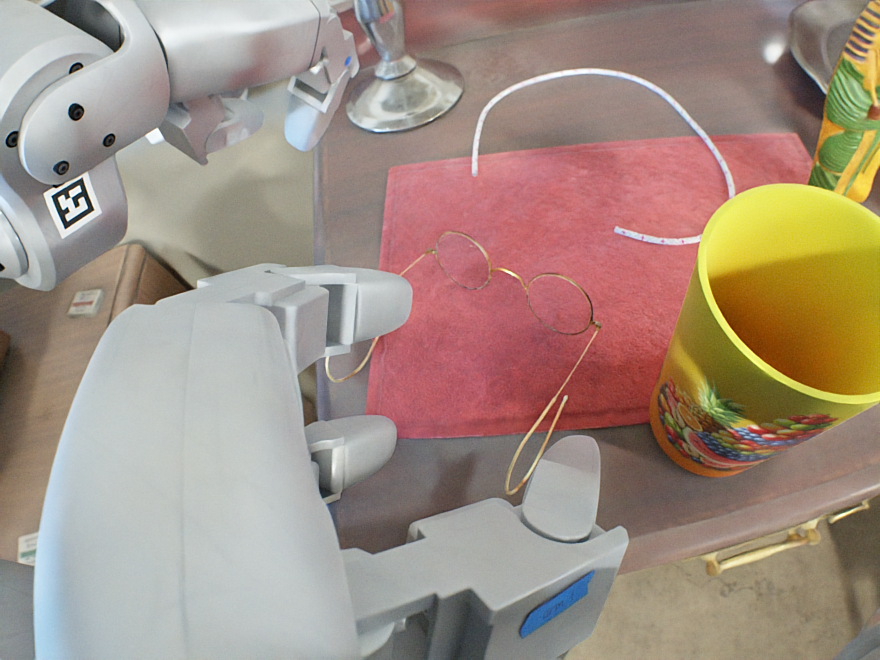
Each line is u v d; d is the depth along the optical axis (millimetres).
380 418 190
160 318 80
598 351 267
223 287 114
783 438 148
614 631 929
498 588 71
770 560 914
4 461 507
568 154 345
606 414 250
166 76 145
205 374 67
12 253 142
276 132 560
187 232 675
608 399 253
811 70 306
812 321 180
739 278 188
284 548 52
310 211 680
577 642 89
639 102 361
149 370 65
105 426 55
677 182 312
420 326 301
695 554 220
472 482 251
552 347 275
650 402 244
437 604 69
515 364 275
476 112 393
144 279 643
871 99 185
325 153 409
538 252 308
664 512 222
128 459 52
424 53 456
